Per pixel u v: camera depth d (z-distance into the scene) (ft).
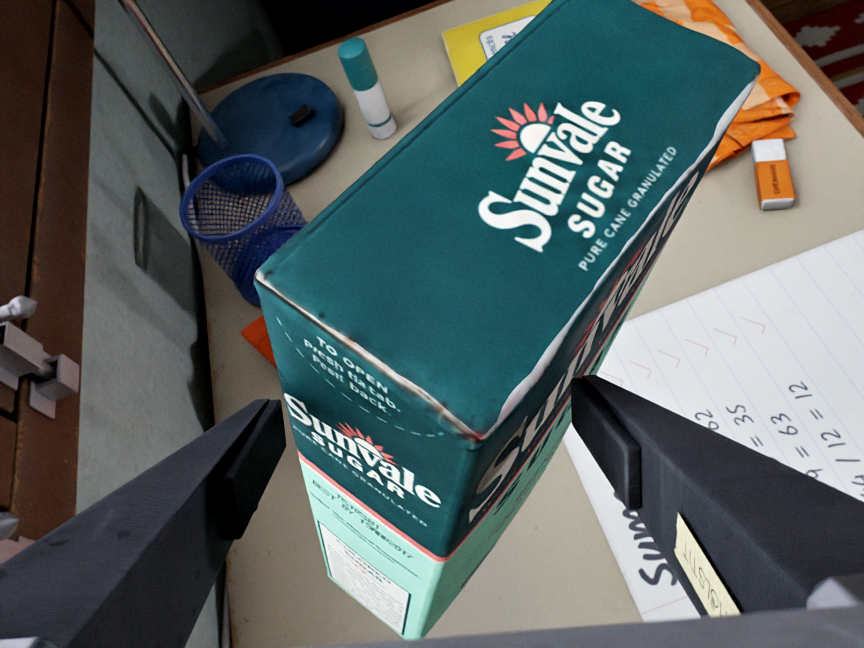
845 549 0.184
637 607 1.375
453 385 0.287
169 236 2.029
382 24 2.494
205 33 3.243
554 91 0.380
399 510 0.419
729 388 1.552
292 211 1.987
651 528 0.282
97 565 0.204
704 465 0.248
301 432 0.432
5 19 1.486
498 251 0.321
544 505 1.516
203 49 3.111
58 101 1.590
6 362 1.099
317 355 0.319
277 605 1.539
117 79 2.042
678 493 0.248
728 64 0.405
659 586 1.385
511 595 1.440
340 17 5.057
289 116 2.194
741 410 1.522
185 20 2.981
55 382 1.165
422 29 2.426
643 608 1.371
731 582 0.208
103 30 2.063
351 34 2.505
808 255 1.664
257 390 1.833
